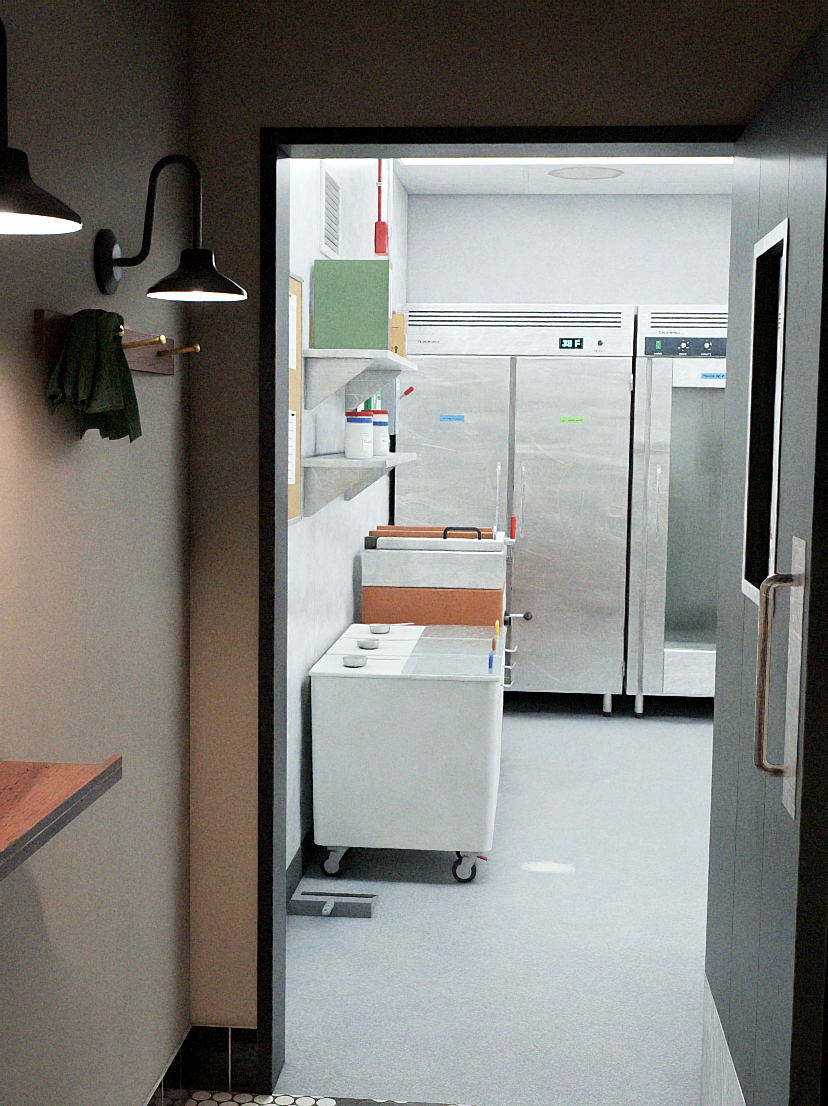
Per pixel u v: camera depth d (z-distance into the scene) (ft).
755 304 8.255
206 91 9.691
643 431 23.085
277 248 9.769
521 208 25.461
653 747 21.586
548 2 9.429
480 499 23.243
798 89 7.024
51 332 6.907
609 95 9.449
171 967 9.744
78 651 7.593
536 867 15.658
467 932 13.645
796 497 6.833
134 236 8.466
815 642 6.479
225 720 10.094
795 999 6.643
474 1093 10.371
